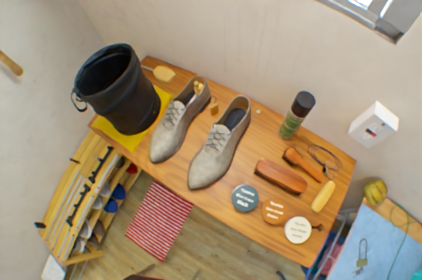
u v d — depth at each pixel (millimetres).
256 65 473
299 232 493
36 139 645
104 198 1051
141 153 574
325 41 297
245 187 525
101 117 610
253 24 351
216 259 1219
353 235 563
